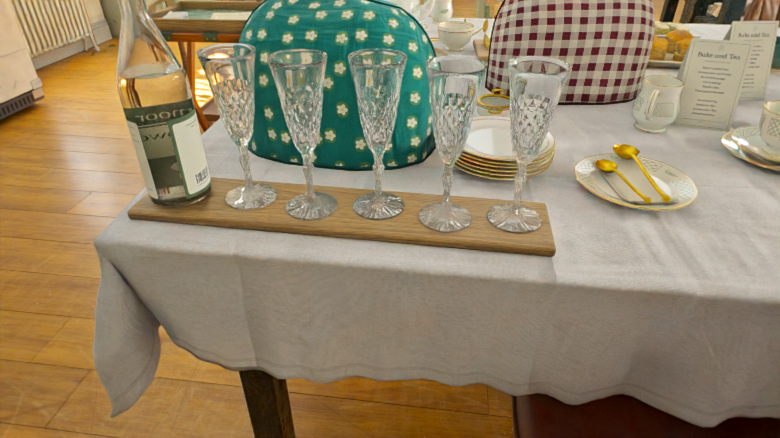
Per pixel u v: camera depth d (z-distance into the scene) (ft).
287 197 2.149
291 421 3.455
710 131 2.885
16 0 10.886
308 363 2.142
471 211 2.060
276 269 1.930
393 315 1.999
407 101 2.311
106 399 4.214
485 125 2.613
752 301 1.709
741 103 3.275
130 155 8.127
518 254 1.883
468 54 4.249
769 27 3.211
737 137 2.639
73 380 4.377
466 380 2.158
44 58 12.235
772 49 3.252
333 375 2.175
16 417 4.066
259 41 2.304
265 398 3.066
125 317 2.137
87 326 4.922
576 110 3.156
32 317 5.023
